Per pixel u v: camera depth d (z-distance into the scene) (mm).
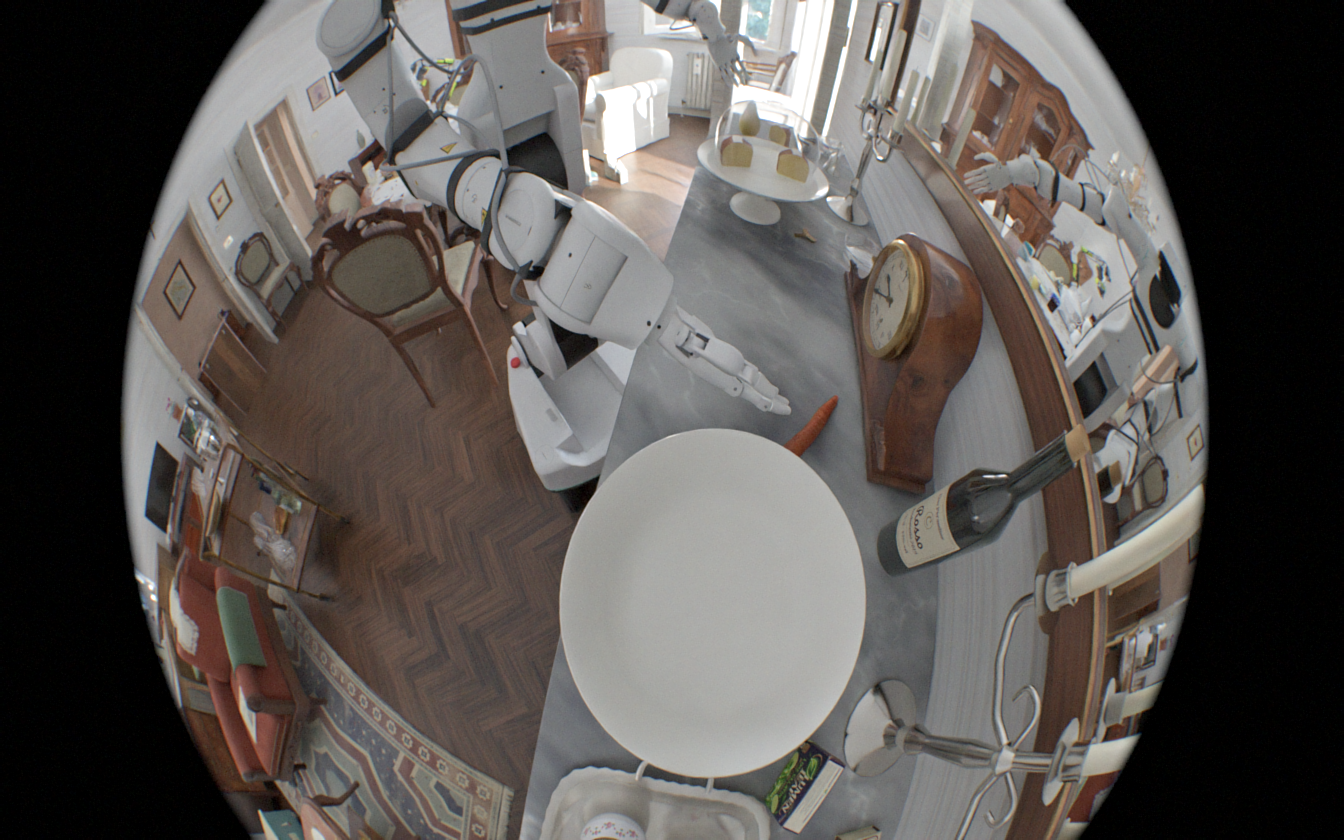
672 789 263
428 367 1620
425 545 1229
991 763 103
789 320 549
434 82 2792
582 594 245
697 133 2941
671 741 201
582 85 1350
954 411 406
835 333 544
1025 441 246
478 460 1407
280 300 1937
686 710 234
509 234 270
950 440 409
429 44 2235
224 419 583
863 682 319
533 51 320
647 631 269
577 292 282
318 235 2680
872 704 294
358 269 749
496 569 1217
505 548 1255
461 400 1534
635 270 282
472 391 1557
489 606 1153
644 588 285
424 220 781
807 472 276
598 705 201
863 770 258
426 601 1129
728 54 623
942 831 138
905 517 344
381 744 791
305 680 796
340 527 1207
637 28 2403
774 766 282
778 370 504
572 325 296
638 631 268
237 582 571
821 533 273
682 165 2554
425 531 1255
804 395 487
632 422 462
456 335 1713
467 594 1163
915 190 518
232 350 1135
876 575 377
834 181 819
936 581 366
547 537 1284
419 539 1237
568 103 426
